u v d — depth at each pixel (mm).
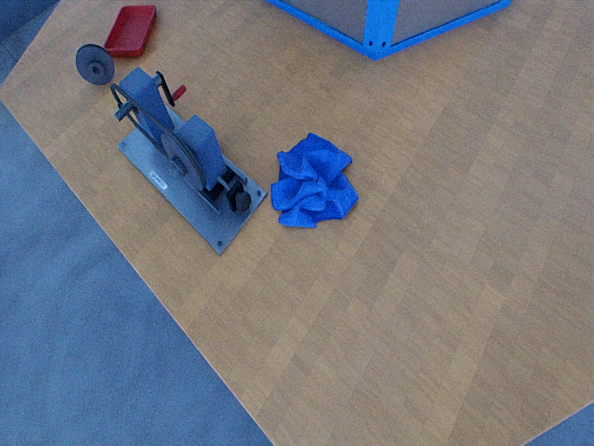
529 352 594
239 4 1125
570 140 783
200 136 676
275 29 1051
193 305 681
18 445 1406
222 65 997
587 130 791
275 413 584
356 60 960
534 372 580
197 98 944
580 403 555
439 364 597
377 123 852
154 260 733
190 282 704
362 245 709
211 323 662
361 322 640
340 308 655
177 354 1517
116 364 1519
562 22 960
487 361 593
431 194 750
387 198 754
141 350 1538
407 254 693
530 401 562
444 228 711
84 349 1561
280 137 857
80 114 953
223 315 668
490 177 757
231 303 677
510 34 956
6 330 1631
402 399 578
